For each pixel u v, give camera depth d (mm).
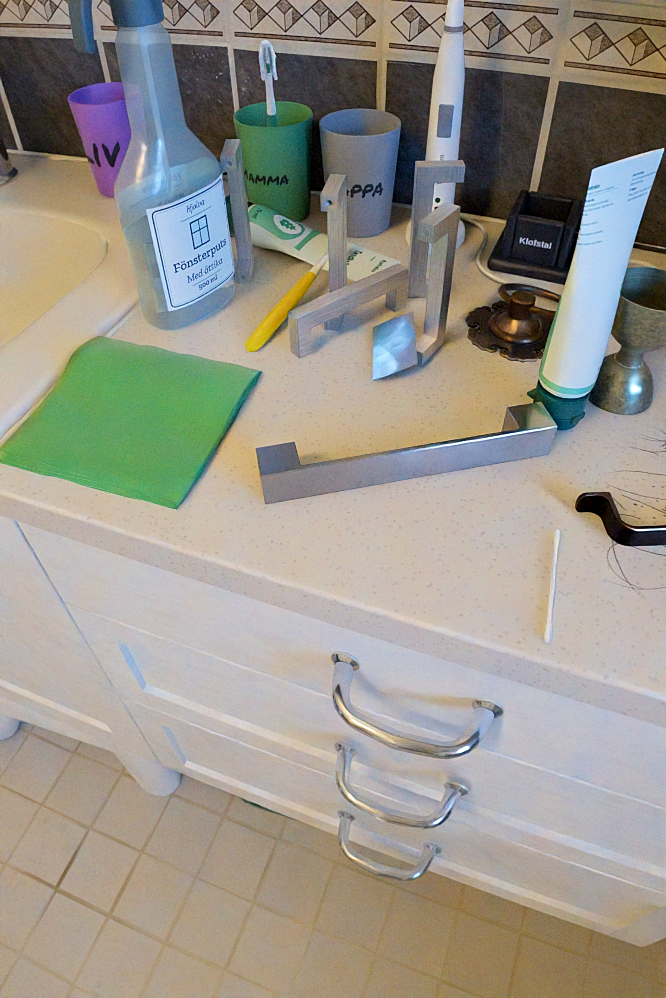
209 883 1014
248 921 978
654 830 483
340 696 416
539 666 330
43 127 747
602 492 378
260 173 594
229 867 1029
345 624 368
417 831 685
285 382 475
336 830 767
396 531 383
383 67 580
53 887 1008
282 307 515
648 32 491
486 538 378
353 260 577
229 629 470
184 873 1023
